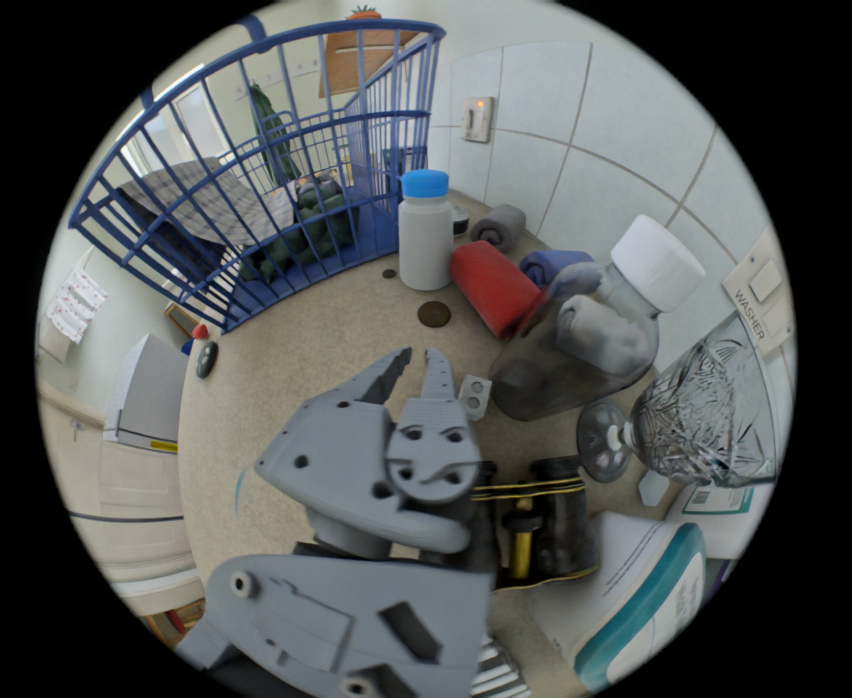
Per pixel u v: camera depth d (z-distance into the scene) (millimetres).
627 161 65
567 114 78
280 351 168
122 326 429
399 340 165
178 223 65
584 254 142
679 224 54
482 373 147
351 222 164
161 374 379
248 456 120
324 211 139
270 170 720
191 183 109
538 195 195
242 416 137
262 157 598
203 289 162
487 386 118
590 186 122
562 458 83
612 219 121
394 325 173
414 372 151
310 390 147
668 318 102
